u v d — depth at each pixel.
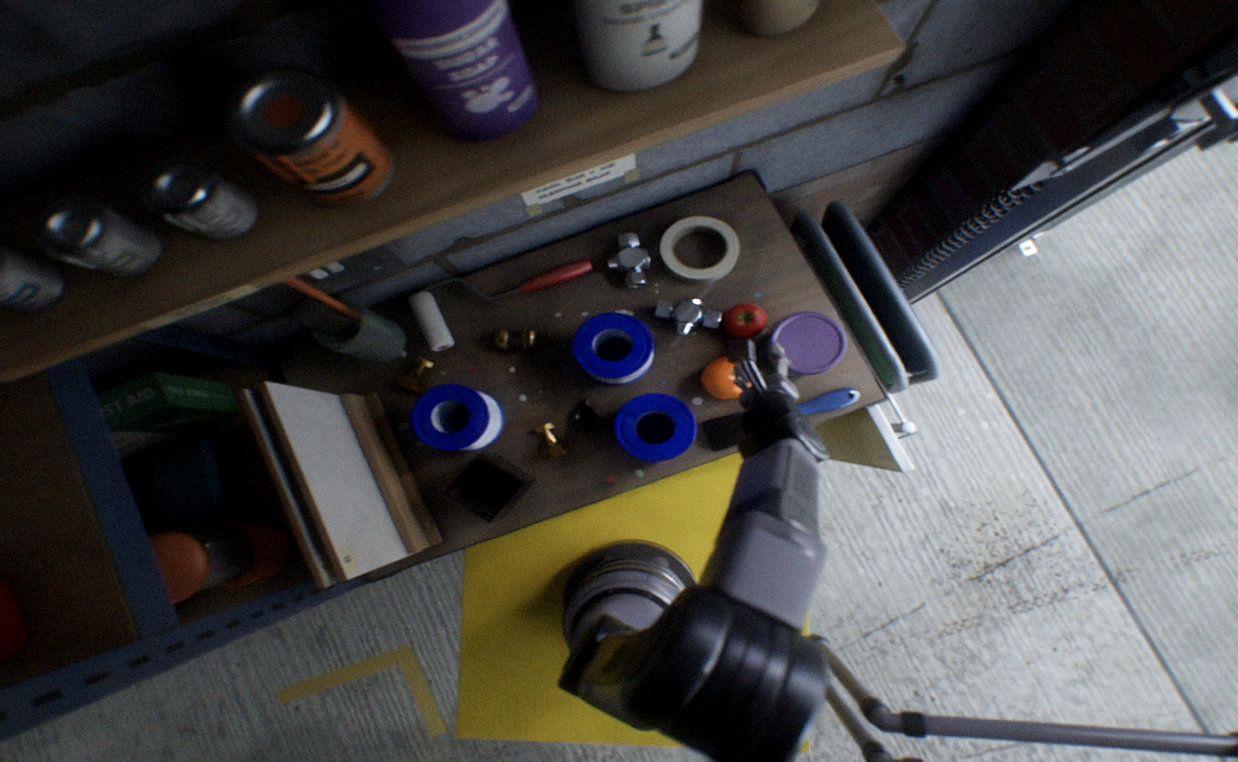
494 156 0.453
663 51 0.412
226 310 0.783
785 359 0.681
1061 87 0.823
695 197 0.920
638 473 0.871
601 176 0.778
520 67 0.400
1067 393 1.717
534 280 0.893
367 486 0.804
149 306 0.455
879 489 1.716
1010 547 1.673
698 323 0.895
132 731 1.758
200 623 0.586
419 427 0.817
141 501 0.913
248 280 0.453
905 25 0.677
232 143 0.468
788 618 0.313
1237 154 1.775
